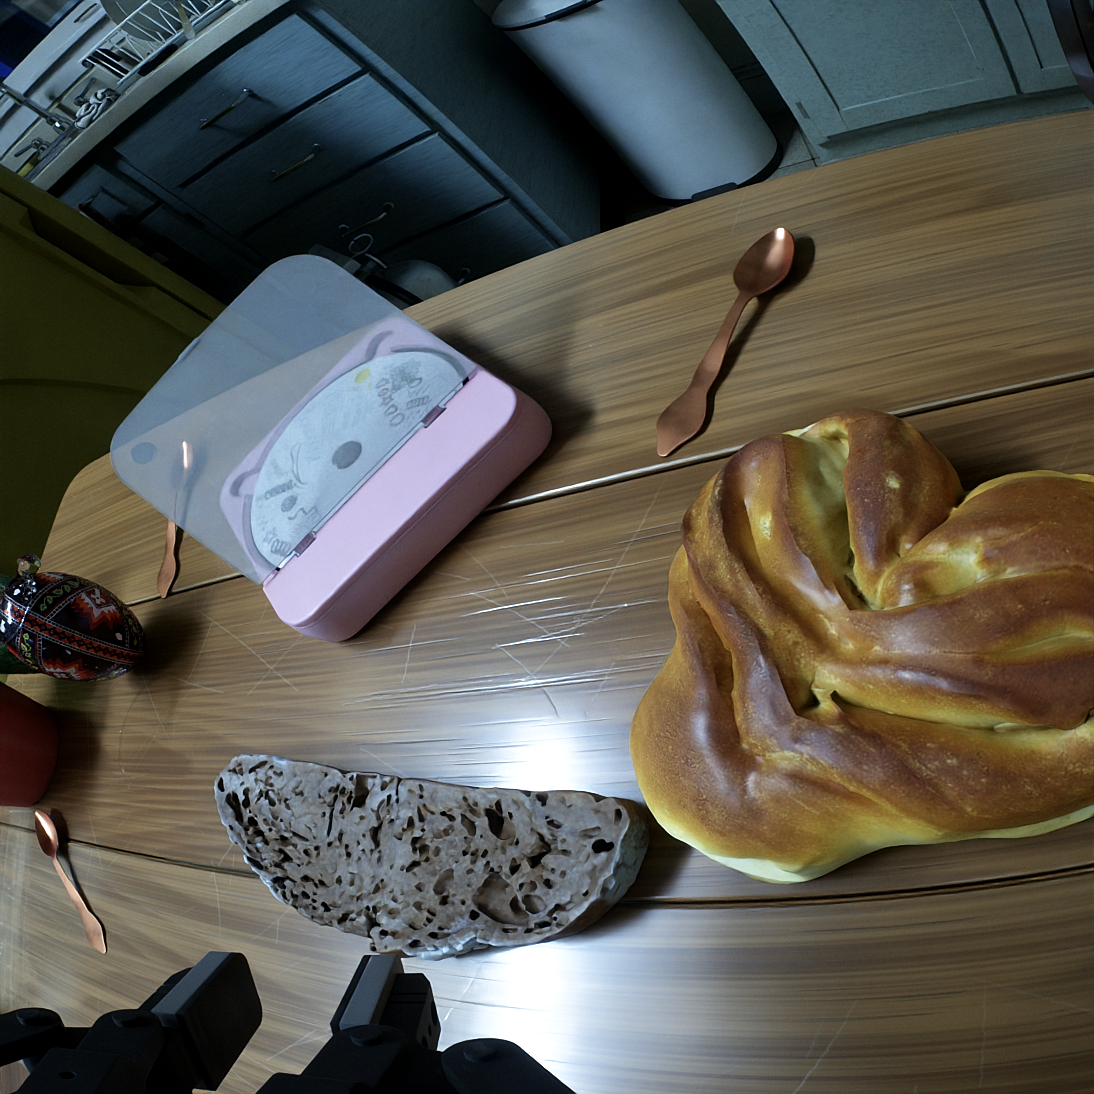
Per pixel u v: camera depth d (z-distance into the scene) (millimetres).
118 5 932
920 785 152
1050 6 129
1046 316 224
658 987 199
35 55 1364
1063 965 144
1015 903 160
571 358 334
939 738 154
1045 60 967
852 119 1212
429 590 316
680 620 209
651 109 1260
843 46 1059
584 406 317
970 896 168
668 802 192
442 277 1152
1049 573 149
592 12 1059
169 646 401
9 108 1393
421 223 1272
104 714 412
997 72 1024
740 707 182
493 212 1245
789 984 181
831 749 164
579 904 207
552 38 1126
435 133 1093
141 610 434
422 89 1030
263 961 275
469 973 230
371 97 1011
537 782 253
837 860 171
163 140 1059
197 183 1160
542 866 222
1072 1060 126
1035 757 143
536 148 1316
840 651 176
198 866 319
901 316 256
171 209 1227
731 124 1311
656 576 265
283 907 282
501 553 305
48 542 569
